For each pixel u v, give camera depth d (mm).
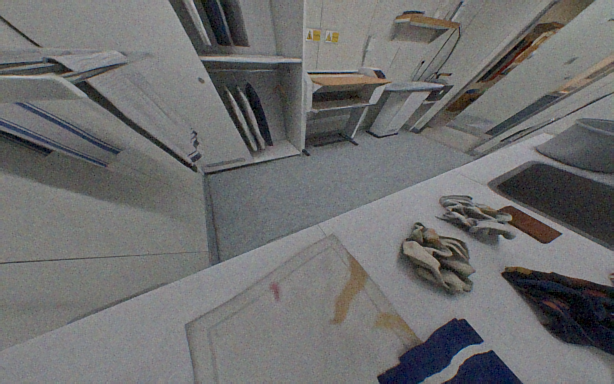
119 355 161
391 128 2255
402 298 209
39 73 208
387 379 154
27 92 134
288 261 235
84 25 525
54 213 363
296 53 920
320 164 1760
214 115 984
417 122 2422
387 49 1469
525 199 568
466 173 440
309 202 1317
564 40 1609
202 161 627
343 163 1794
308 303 195
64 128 384
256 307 194
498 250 267
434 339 175
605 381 161
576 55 1592
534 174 524
